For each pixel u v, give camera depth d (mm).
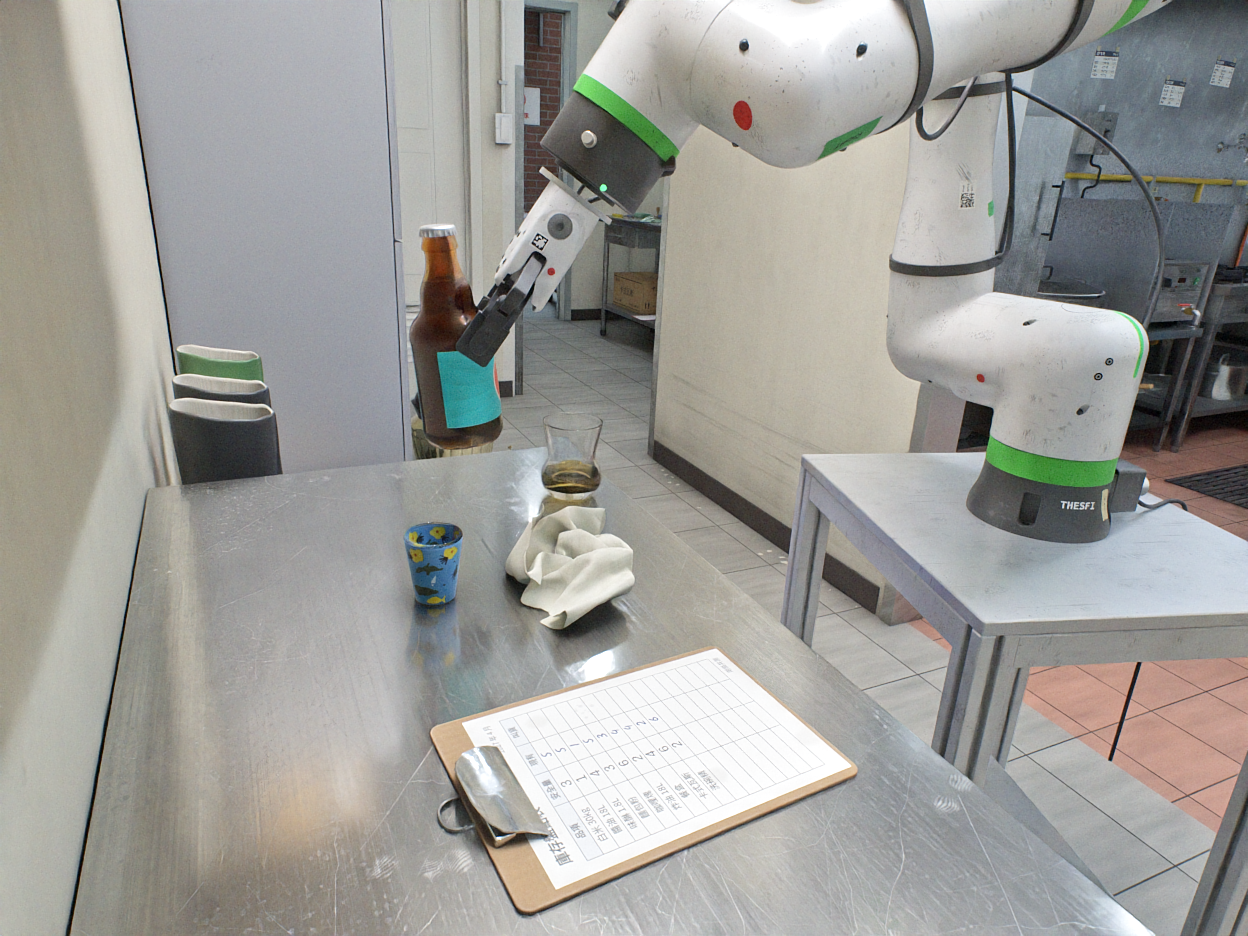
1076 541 921
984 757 806
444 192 3675
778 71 560
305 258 1590
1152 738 1763
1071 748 1718
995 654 773
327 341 1657
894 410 2055
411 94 3485
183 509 852
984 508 969
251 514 848
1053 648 774
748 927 412
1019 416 921
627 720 555
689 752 527
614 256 6111
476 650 631
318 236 1587
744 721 559
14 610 376
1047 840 1142
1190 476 3363
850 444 2217
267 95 1476
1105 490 924
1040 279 3263
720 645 653
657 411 3218
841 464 1140
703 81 609
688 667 617
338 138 1546
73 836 436
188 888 420
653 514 2767
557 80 7998
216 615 663
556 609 667
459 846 452
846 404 2214
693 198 2809
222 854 441
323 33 1482
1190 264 3370
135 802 473
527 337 5471
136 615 658
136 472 848
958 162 942
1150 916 1336
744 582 2337
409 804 479
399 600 697
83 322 645
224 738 526
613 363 4864
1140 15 739
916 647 2056
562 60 5582
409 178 3590
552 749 524
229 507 862
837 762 525
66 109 696
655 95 644
